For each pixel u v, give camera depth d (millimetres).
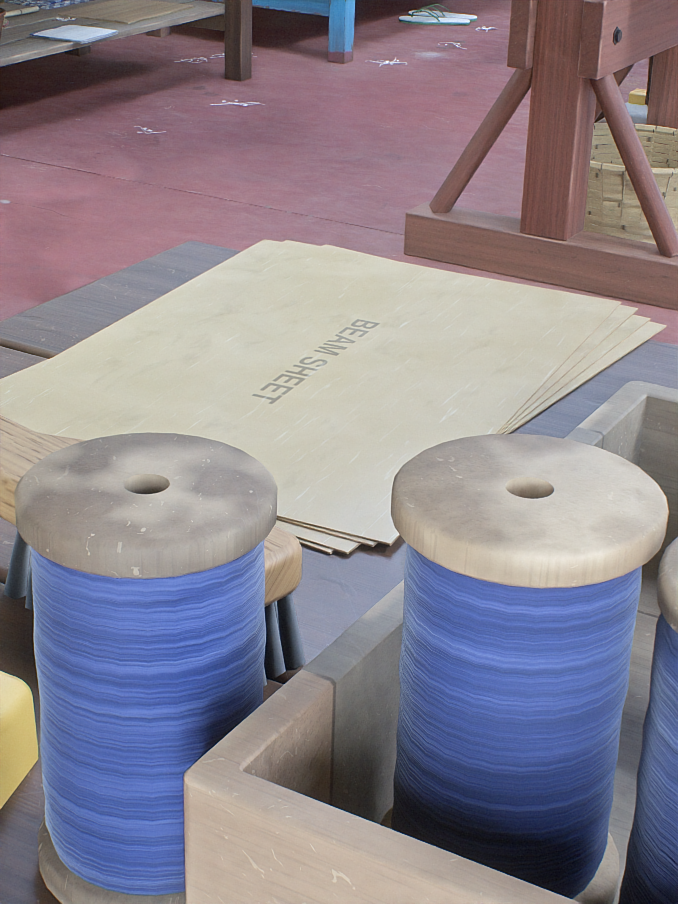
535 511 344
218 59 4973
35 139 3990
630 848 353
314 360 734
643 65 5093
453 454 369
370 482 619
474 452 371
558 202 3011
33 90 4499
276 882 332
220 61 4945
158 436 397
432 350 750
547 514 343
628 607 350
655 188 2943
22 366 727
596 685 351
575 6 2855
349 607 539
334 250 888
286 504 600
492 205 3566
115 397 688
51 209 3439
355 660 380
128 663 361
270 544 482
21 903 401
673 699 321
